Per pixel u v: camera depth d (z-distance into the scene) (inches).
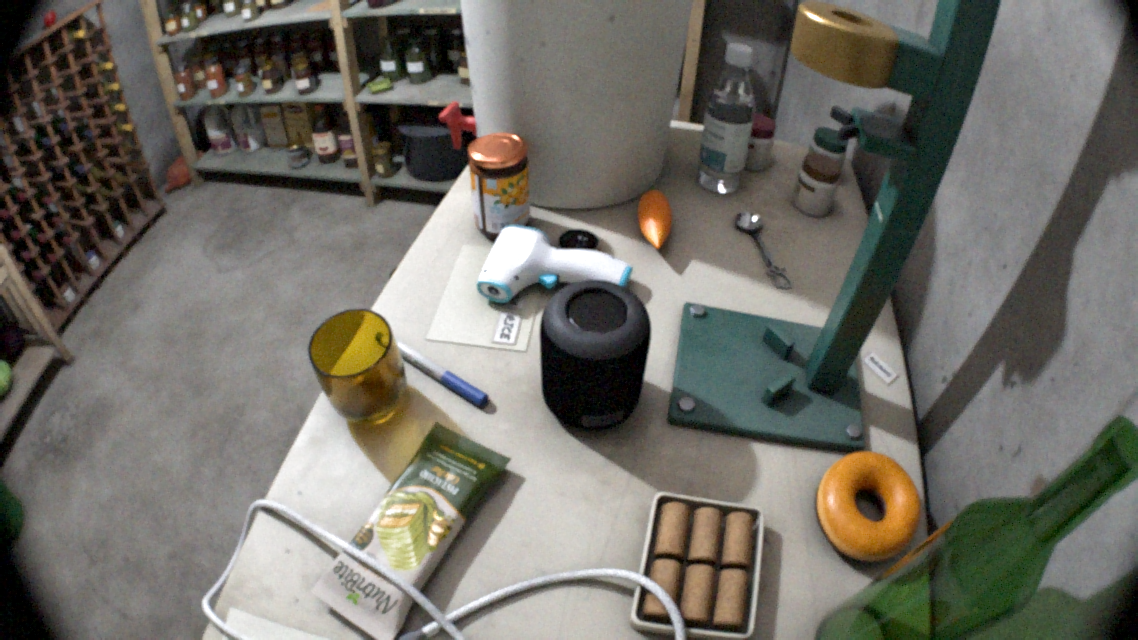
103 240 77.03
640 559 16.11
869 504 17.21
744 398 19.92
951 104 11.48
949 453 17.02
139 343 63.97
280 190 90.43
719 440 19.21
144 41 76.01
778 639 14.07
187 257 77.43
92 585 38.36
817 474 18.17
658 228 25.08
